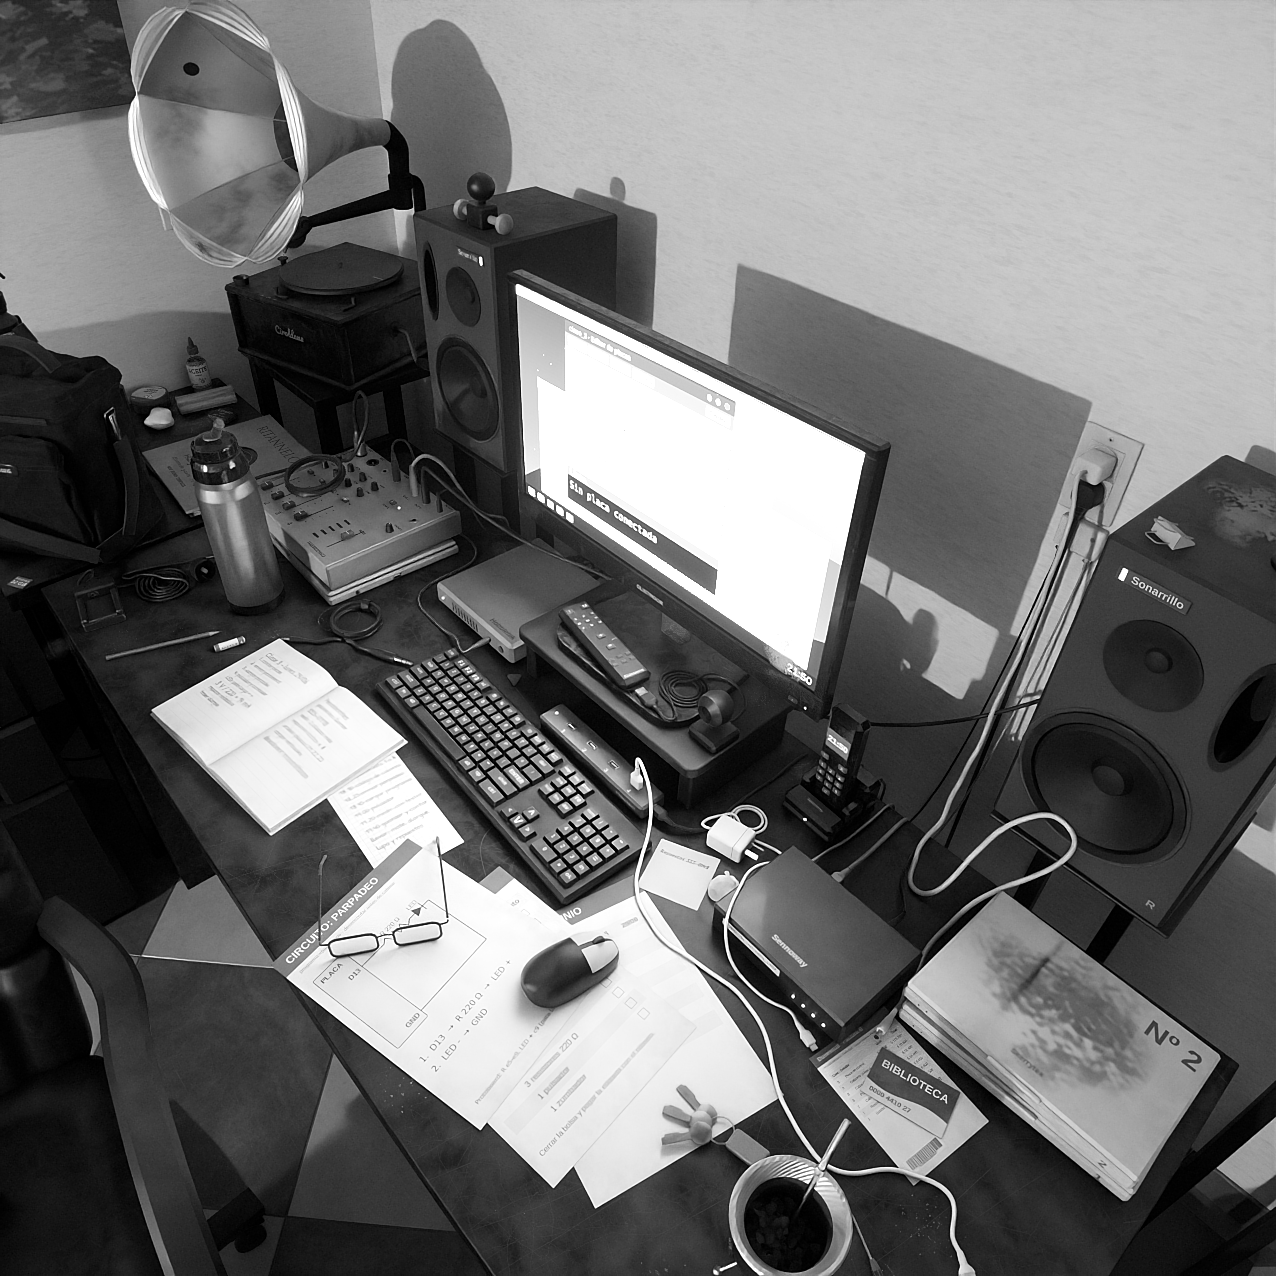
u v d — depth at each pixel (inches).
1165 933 37.35
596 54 58.50
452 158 74.79
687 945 40.57
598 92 59.80
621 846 43.42
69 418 53.35
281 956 39.31
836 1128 34.79
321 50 73.54
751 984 39.26
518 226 55.30
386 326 71.83
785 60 48.75
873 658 63.07
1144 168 38.25
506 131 68.34
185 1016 67.13
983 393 48.60
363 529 58.66
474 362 58.75
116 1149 42.05
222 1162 59.60
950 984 37.19
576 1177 33.17
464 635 55.67
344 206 74.15
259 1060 64.96
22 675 82.92
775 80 49.75
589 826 44.23
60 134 64.43
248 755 46.98
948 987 37.09
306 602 57.51
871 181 48.15
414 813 45.47
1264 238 36.03
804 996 37.48
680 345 38.46
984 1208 32.69
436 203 79.26
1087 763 37.83
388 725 49.89
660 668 48.42
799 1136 34.44
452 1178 32.97
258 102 63.48
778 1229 29.12
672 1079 36.04
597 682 48.15
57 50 60.47
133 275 72.73
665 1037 37.32
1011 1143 34.46
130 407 73.80
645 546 45.53
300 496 61.02
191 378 77.40
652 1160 33.70
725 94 52.56
